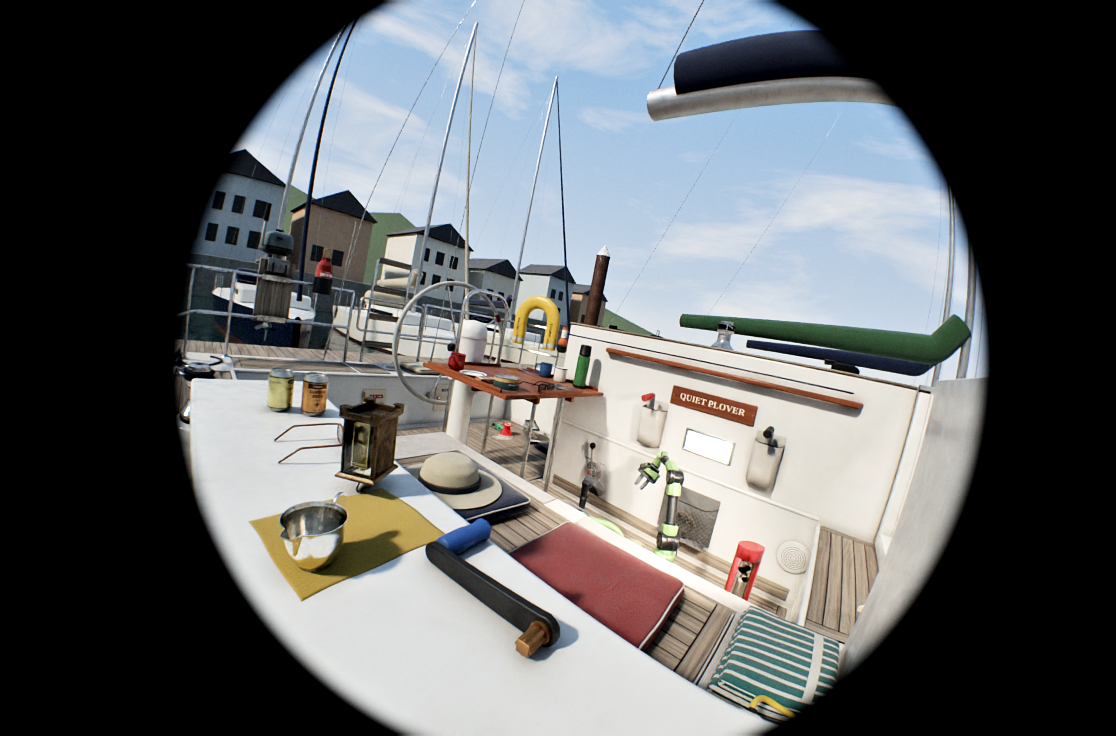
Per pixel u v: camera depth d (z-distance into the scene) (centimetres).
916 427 123.9
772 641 67.1
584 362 212.5
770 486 156.5
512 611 40.6
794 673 57.4
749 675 57.9
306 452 71.7
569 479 232.7
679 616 80.3
